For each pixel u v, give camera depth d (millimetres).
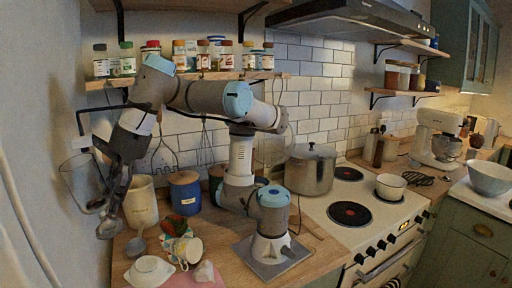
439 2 1418
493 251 788
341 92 1267
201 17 849
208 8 799
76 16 566
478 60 1505
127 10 715
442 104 1983
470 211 904
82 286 381
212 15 864
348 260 673
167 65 375
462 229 942
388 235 791
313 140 1270
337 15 675
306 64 1111
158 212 834
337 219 838
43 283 246
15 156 246
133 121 375
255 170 1154
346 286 756
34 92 317
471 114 2476
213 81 410
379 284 933
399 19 673
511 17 1762
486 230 814
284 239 632
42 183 319
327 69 1178
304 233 770
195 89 415
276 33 995
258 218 620
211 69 763
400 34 840
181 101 435
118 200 377
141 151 398
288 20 811
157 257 567
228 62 724
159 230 772
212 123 1002
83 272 409
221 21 887
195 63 805
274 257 625
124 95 755
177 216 732
